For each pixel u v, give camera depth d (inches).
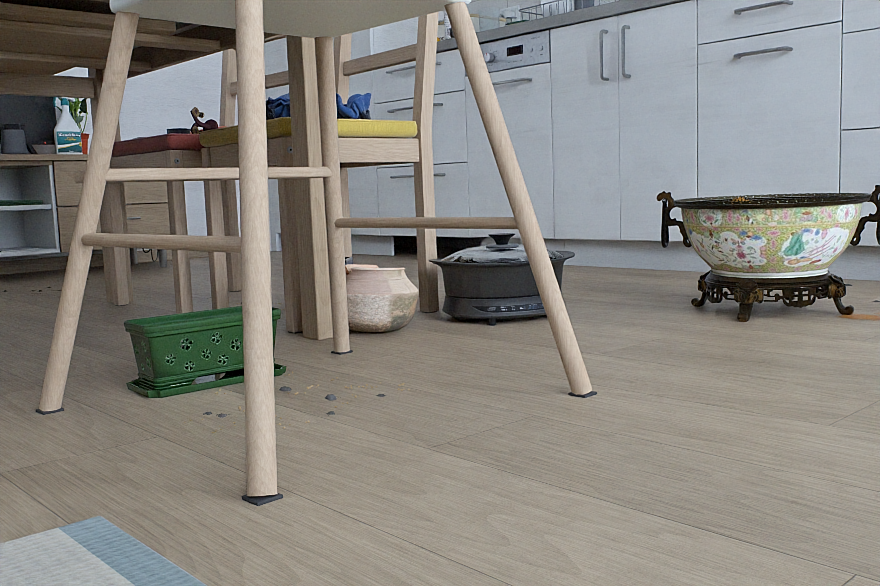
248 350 34.32
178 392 52.22
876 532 28.55
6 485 36.58
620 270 117.41
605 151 118.17
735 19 102.43
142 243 42.16
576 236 123.42
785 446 38.03
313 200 68.75
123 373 59.48
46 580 26.75
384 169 153.57
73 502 34.20
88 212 47.16
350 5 45.94
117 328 80.67
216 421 45.80
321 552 28.57
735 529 29.22
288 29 51.96
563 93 122.41
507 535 29.41
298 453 39.60
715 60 104.86
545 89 124.73
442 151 142.04
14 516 32.90
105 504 33.85
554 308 47.71
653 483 33.97
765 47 100.11
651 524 29.90
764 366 54.33
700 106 106.98
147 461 39.22
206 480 36.28
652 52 111.15
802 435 39.55
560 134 123.59
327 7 46.23
